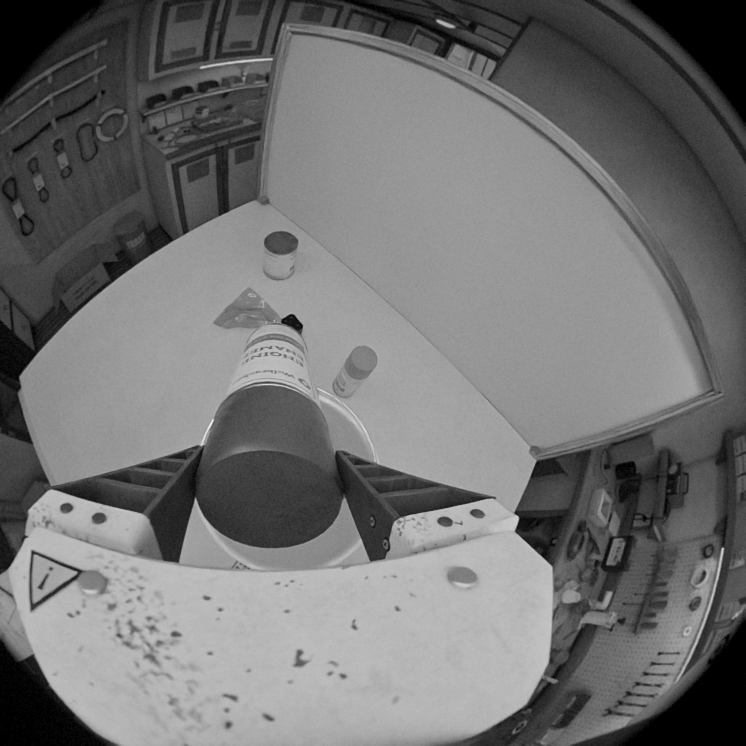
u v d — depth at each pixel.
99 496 0.054
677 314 0.329
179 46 0.484
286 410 0.116
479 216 0.558
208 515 0.094
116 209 1.274
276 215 0.977
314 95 0.534
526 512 1.192
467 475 0.808
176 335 0.692
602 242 0.394
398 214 0.697
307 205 0.879
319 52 0.408
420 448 0.796
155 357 0.649
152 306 0.694
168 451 0.579
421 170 0.563
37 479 0.677
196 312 0.737
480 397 0.937
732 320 0.349
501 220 0.529
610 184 0.294
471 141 0.438
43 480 0.730
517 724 0.314
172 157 1.002
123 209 1.332
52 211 0.758
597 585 0.773
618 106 0.312
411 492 0.087
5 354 0.686
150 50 0.380
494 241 0.577
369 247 0.847
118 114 0.692
